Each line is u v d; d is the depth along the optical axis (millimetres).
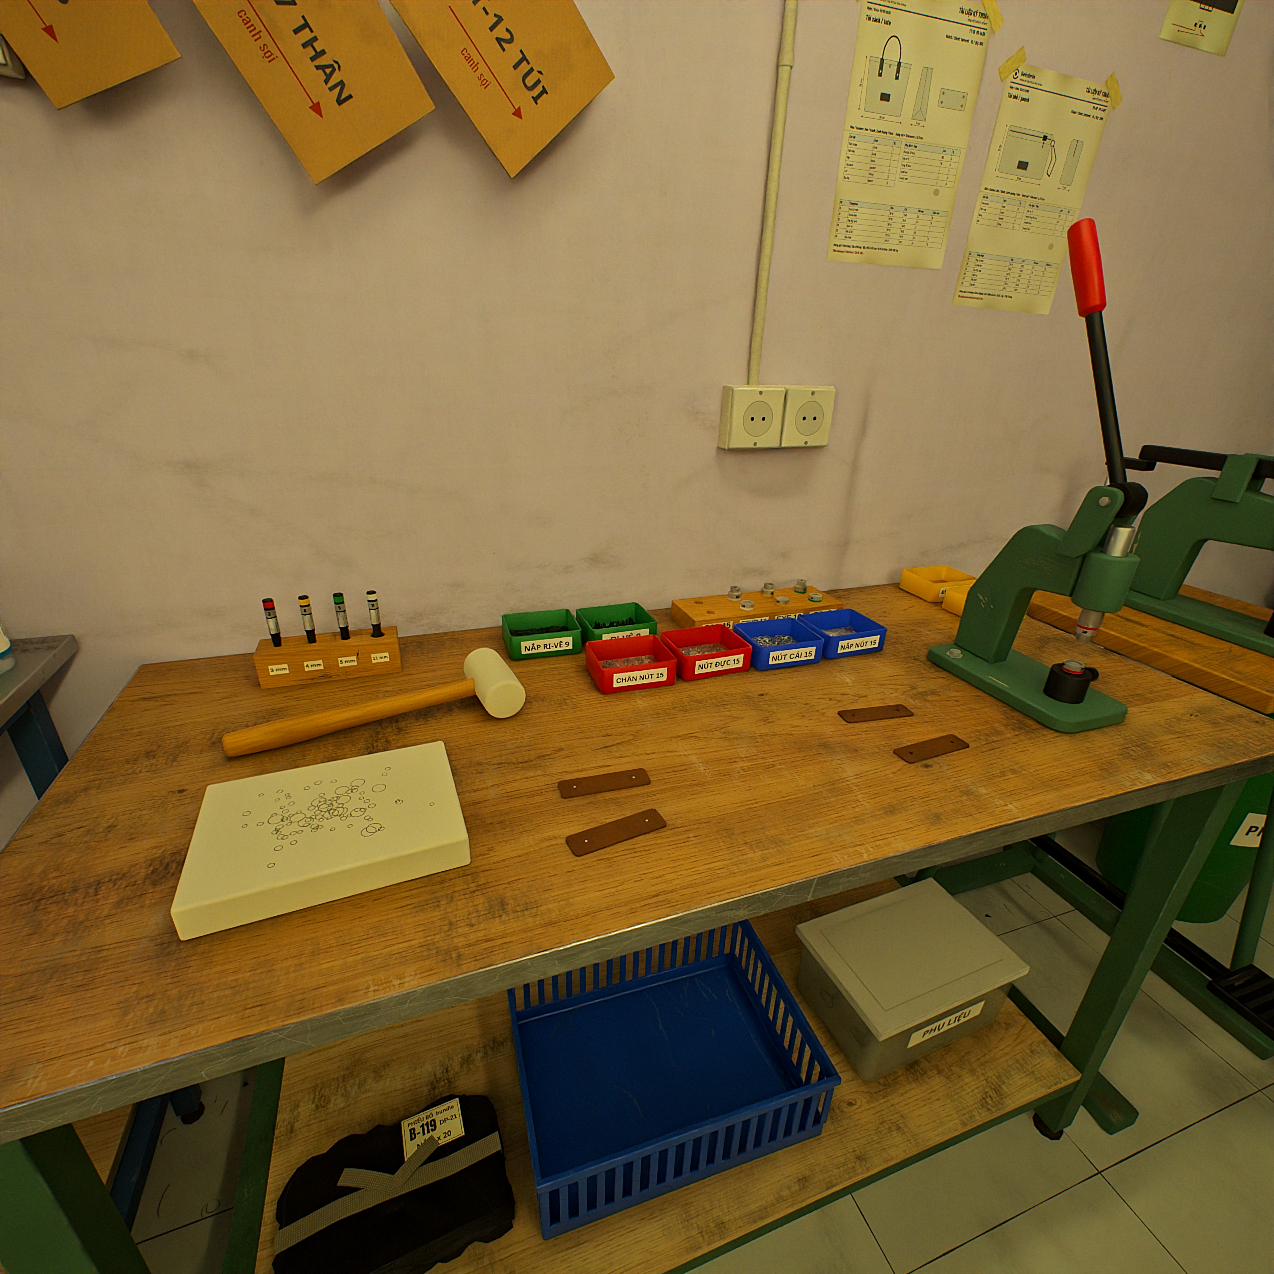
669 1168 825
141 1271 530
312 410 788
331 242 730
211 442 767
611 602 1036
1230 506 1008
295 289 736
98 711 843
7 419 698
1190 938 1479
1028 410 1170
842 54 832
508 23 676
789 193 877
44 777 785
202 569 817
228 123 665
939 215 962
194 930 454
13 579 756
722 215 859
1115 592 708
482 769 646
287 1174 860
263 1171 873
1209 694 842
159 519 780
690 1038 1035
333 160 672
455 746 681
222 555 818
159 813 575
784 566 1124
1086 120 982
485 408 854
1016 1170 1048
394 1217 792
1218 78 1032
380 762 602
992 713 779
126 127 642
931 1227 977
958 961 1022
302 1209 795
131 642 824
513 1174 865
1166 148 1050
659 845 554
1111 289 1125
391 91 666
